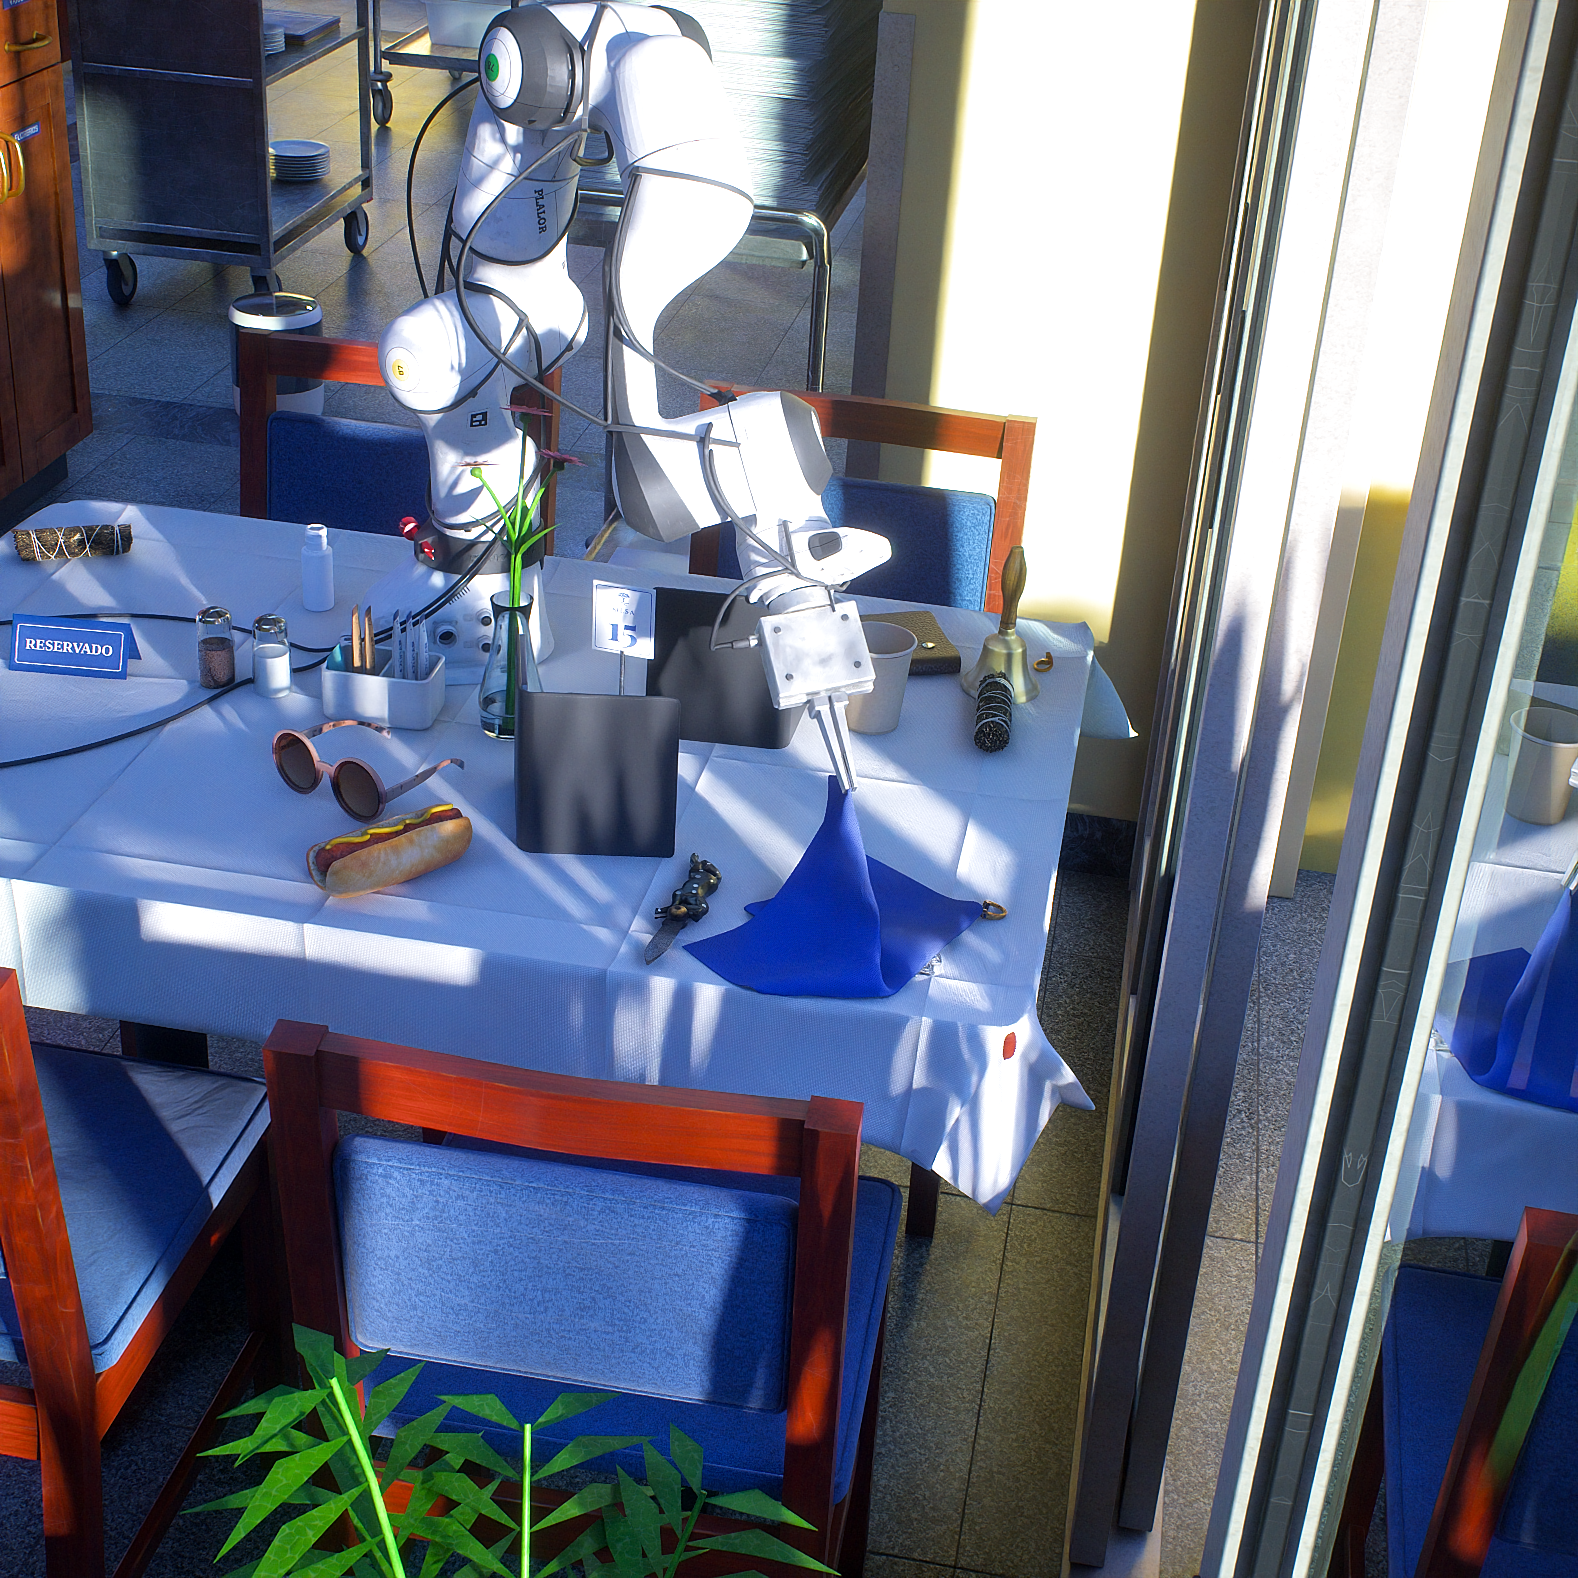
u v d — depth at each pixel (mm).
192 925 1980
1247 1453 770
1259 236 2192
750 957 1967
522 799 2079
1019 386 3299
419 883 2043
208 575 2592
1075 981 3354
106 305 5824
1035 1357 2657
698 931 2000
